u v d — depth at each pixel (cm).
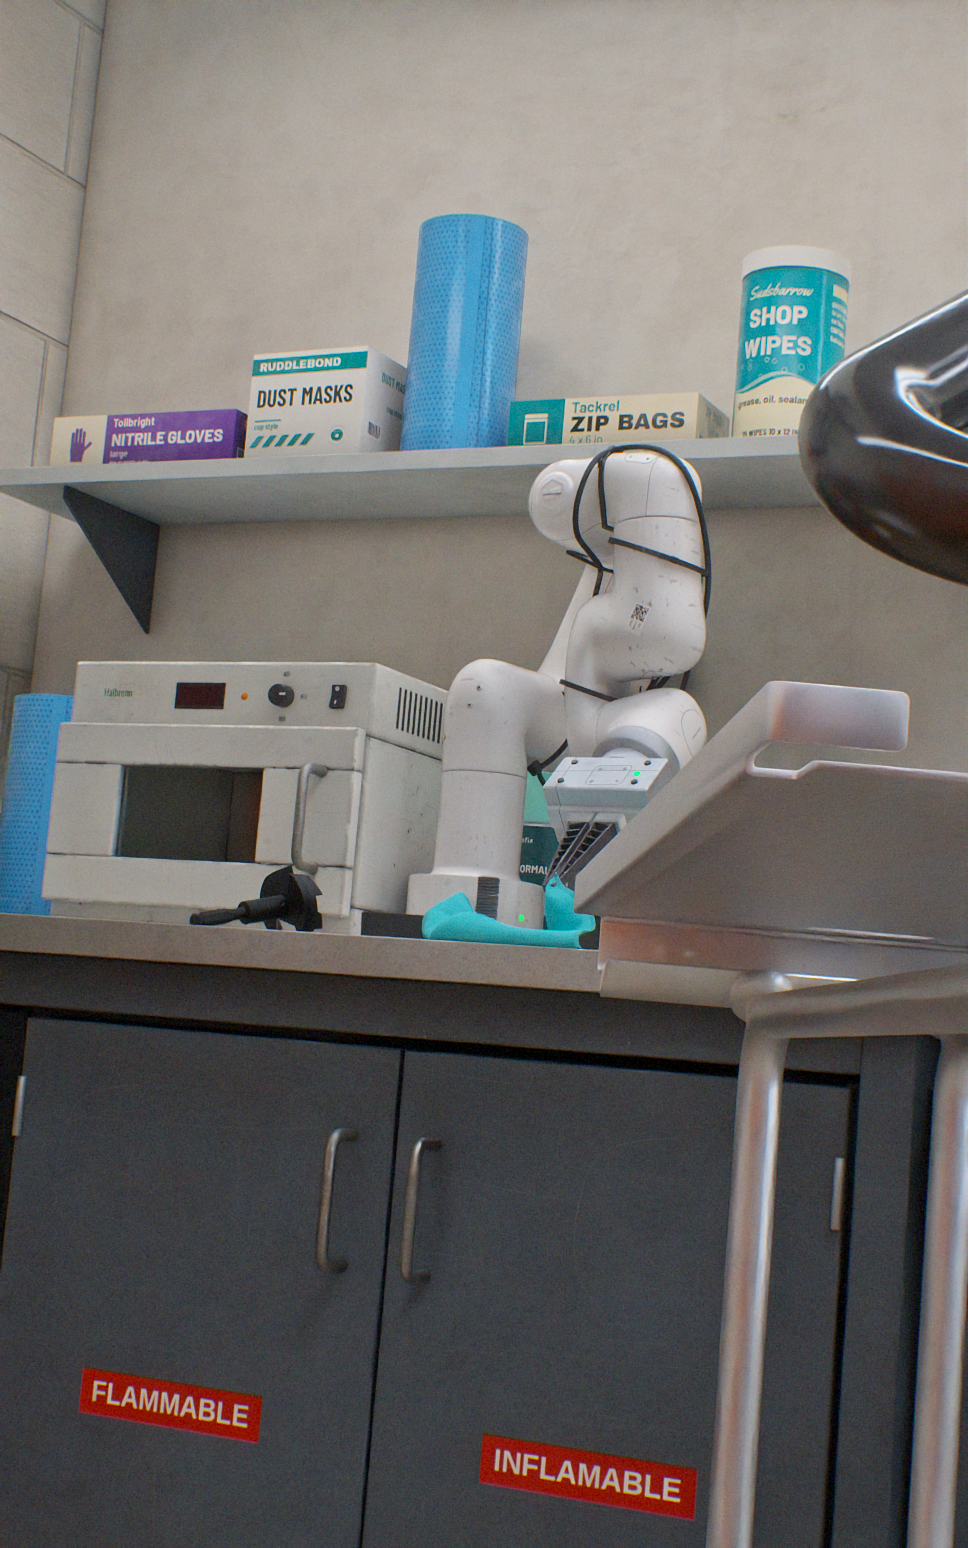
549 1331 173.5
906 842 84.0
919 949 142.6
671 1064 232.3
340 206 271.4
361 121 271.9
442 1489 175.4
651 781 195.6
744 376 229.5
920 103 241.6
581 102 259.4
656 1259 170.7
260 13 280.7
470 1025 180.3
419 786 226.1
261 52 279.8
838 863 94.2
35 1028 198.0
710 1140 170.3
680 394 231.8
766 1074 133.1
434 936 182.4
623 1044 174.5
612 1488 169.5
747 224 248.2
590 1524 169.9
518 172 261.6
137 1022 211.7
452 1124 179.6
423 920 189.9
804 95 247.6
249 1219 186.1
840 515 48.1
